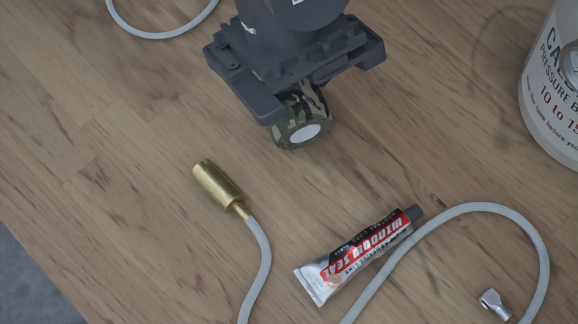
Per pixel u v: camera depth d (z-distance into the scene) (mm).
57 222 772
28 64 829
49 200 780
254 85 681
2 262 1695
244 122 806
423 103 811
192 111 810
